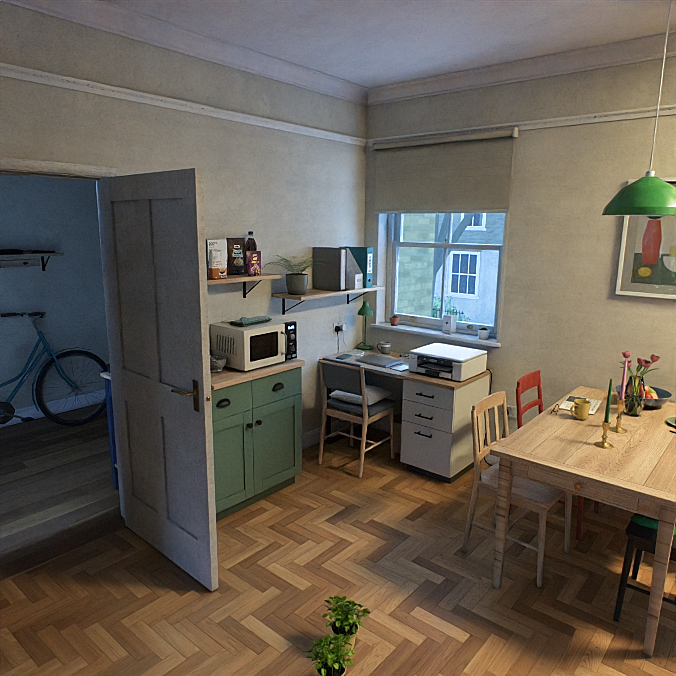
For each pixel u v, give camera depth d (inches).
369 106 173.73
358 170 175.55
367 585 107.87
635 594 106.13
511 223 149.55
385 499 141.86
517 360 154.22
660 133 124.18
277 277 141.62
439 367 151.06
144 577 109.52
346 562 115.16
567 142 137.24
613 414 121.18
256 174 143.52
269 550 119.08
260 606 101.60
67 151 106.47
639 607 102.50
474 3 103.33
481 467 161.38
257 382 131.14
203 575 106.32
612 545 122.44
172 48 120.01
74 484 148.07
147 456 116.35
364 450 152.85
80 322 205.12
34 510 134.46
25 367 177.17
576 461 96.48
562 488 96.08
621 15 108.33
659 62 122.33
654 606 88.63
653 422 116.37
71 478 151.48
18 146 99.82
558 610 101.44
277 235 152.29
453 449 147.33
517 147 145.47
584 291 139.85
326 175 164.29
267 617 98.77
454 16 109.84
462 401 147.50
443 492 145.95
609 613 100.81
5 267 183.06
